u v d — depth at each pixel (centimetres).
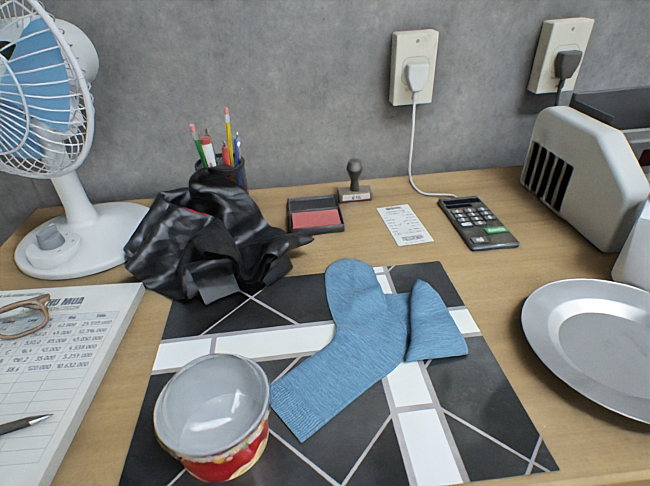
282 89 73.8
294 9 67.0
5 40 51.2
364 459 36.2
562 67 71.9
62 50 49.8
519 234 64.1
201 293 52.9
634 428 38.0
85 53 56.9
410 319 48.2
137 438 38.8
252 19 67.1
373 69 73.7
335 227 65.9
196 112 74.4
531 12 71.5
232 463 33.8
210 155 66.6
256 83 72.8
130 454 37.6
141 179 80.5
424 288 50.0
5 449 37.2
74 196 61.7
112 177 79.6
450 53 73.7
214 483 35.1
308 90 74.4
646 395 40.1
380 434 38.0
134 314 52.9
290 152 80.8
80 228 63.5
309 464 36.1
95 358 45.2
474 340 46.7
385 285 55.1
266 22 67.6
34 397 41.5
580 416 39.1
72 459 37.7
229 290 54.5
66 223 64.8
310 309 51.9
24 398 41.4
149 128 75.1
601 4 72.1
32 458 36.4
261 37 68.7
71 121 55.3
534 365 44.0
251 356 46.1
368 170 85.0
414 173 86.6
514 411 39.4
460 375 43.0
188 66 70.0
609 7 72.6
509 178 79.9
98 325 49.3
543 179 70.0
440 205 71.8
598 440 37.2
